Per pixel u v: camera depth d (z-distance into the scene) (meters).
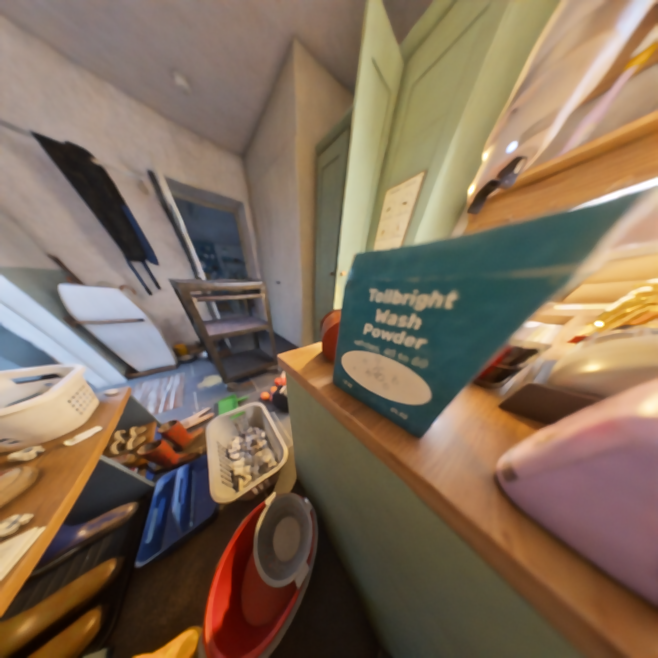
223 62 1.407
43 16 1.435
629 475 0.123
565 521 0.148
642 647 0.128
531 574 0.143
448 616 0.244
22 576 0.469
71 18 1.399
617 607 0.137
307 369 0.399
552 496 0.149
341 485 0.406
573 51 0.239
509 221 1.140
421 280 0.160
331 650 0.587
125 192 1.874
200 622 0.631
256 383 1.822
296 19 1.222
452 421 0.257
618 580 0.143
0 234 1.501
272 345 1.739
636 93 0.922
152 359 1.978
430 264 0.153
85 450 0.700
